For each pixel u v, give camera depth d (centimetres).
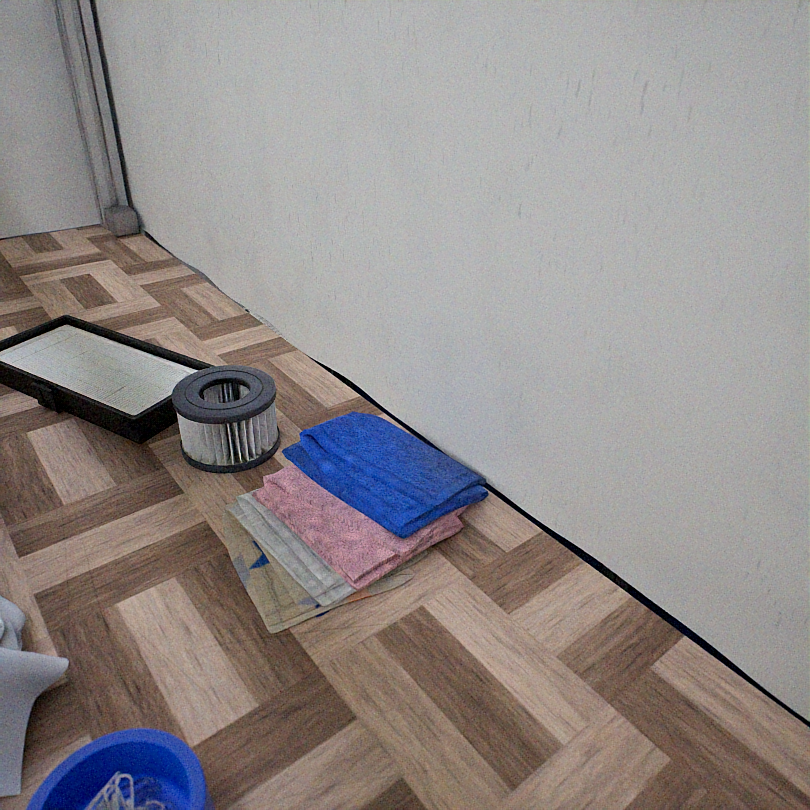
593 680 38.5
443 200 47.3
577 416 43.7
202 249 88.2
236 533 47.4
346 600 42.6
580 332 41.2
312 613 41.7
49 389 58.3
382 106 49.4
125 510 49.6
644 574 43.5
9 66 91.5
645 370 38.6
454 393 53.3
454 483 49.0
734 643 39.3
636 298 37.5
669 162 33.5
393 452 51.0
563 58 36.2
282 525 47.5
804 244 29.6
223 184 75.3
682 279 35.0
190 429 52.8
